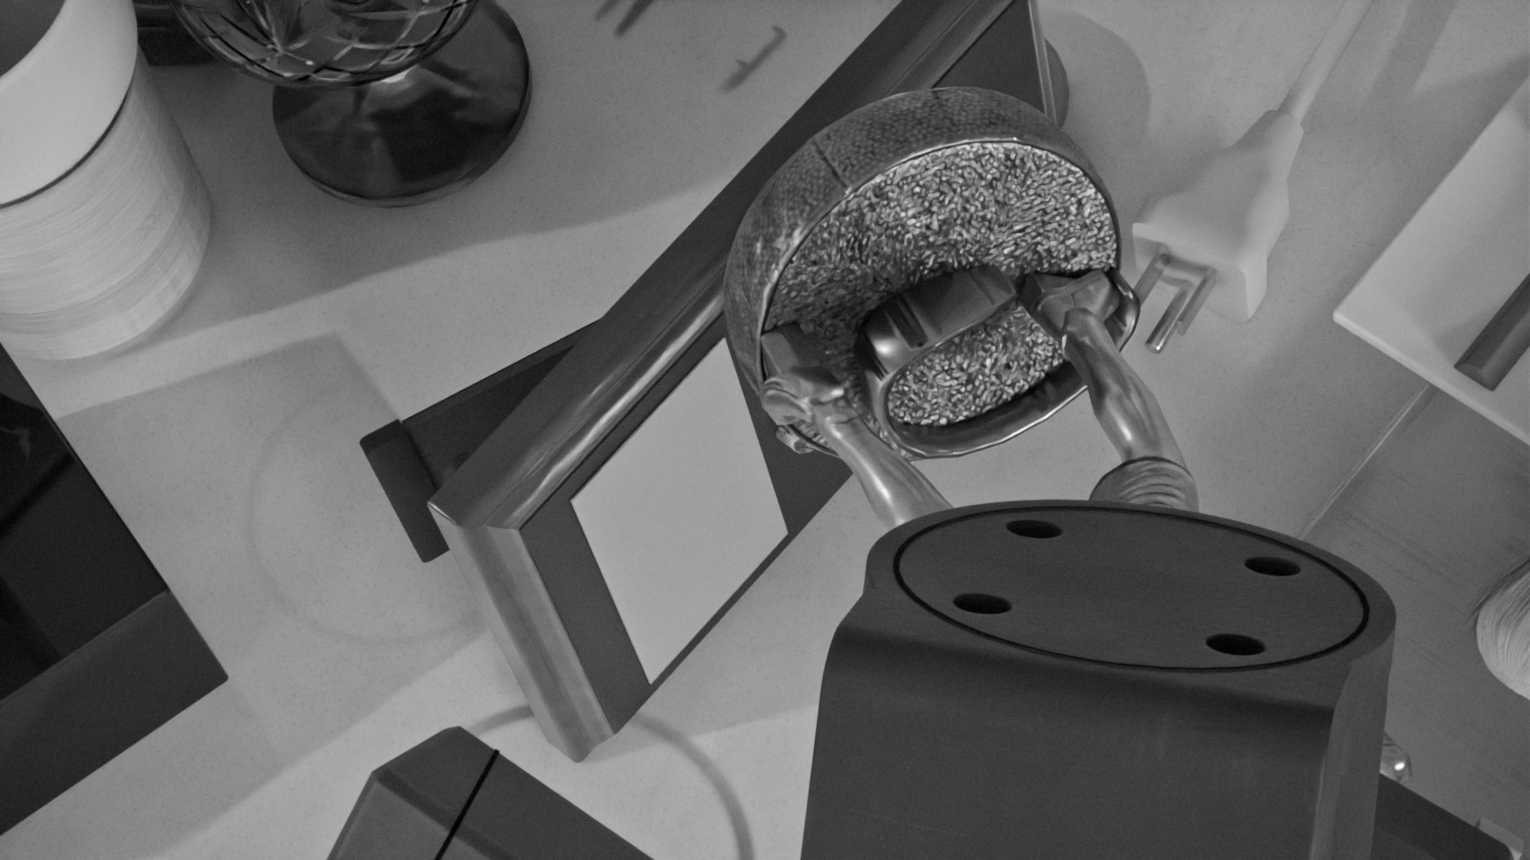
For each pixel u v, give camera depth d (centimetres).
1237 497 87.3
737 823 85.3
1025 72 82.8
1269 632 41.7
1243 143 89.2
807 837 41.1
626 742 86.7
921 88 79.6
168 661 86.4
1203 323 89.5
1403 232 79.6
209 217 94.3
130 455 92.0
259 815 87.1
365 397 91.8
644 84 94.8
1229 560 44.0
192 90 96.7
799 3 95.2
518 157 94.3
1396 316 78.7
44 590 84.6
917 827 40.7
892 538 43.9
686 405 78.8
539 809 46.8
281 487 91.0
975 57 80.4
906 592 42.1
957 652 40.5
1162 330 88.4
